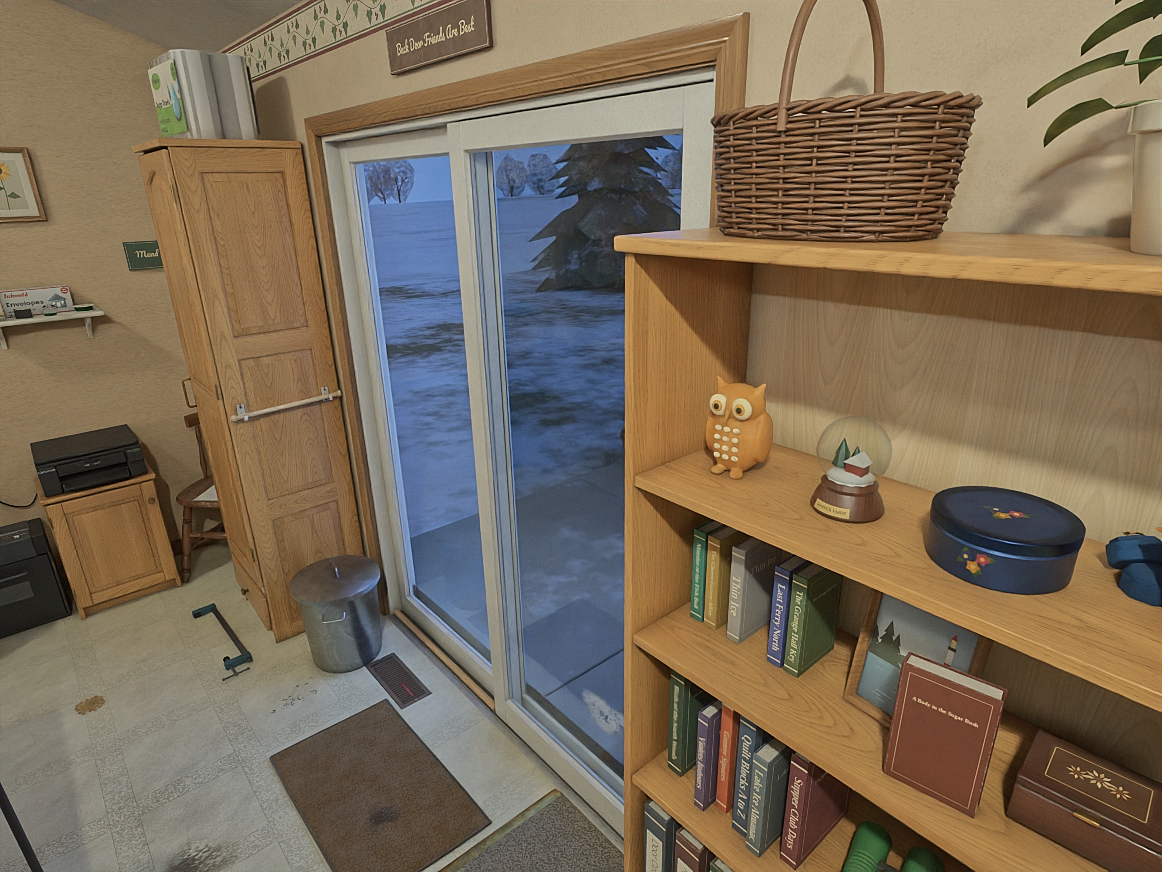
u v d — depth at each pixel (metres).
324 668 2.752
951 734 0.804
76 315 2.999
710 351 1.105
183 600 3.274
